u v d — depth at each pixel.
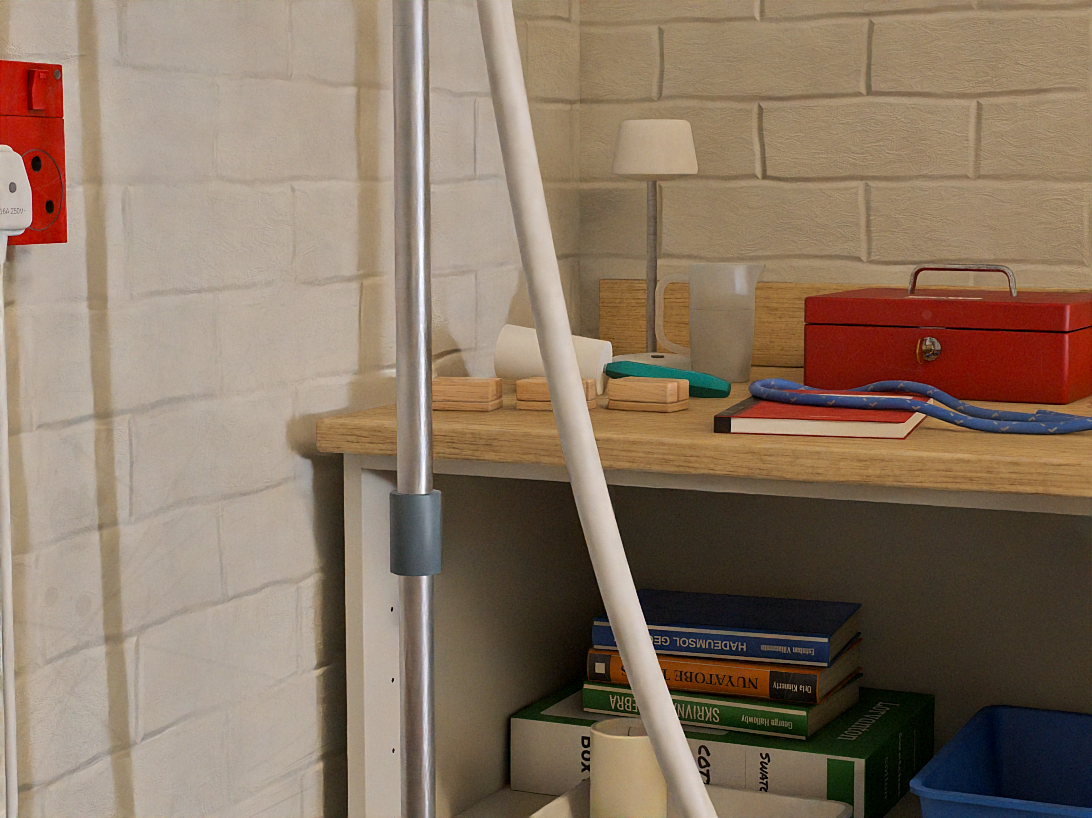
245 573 1.701
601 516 1.308
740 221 2.212
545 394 1.784
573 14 2.251
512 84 1.302
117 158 1.519
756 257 2.209
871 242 2.155
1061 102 2.060
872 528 2.162
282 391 1.741
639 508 2.271
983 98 2.092
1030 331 1.924
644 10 2.234
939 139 2.114
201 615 1.645
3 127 1.339
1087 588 2.075
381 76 1.872
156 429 1.578
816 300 1.922
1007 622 2.113
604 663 2.020
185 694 1.629
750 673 1.961
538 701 2.083
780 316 2.185
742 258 2.216
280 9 1.713
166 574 1.599
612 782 1.790
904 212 2.137
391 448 1.704
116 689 1.546
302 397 1.771
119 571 1.543
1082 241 2.065
